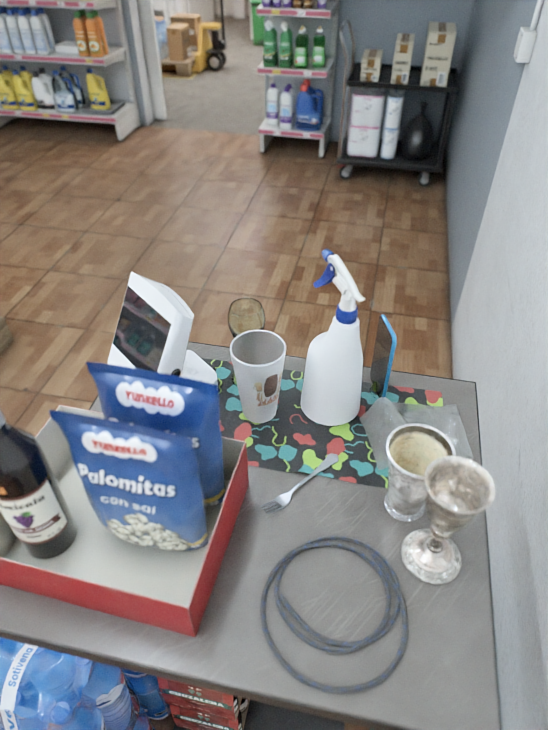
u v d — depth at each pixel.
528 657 1.062
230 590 0.730
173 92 5.483
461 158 3.233
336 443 0.916
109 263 3.109
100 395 0.708
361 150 3.811
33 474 0.653
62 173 4.026
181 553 0.768
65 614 0.706
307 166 4.120
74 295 2.877
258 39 6.895
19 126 4.767
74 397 2.324
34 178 3.962
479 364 1.910
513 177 1.803
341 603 0.717
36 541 0.722
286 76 4.191
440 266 3.090
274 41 3.742
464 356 2.217
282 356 0.852
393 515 0.813
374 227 3.423
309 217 3.519
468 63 3.573
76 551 0.769
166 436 0.601
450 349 2.558
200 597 0.675
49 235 3.346
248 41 7.118
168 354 0.837
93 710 0.963
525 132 1.725
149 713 1.393
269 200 3.698
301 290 2.912
